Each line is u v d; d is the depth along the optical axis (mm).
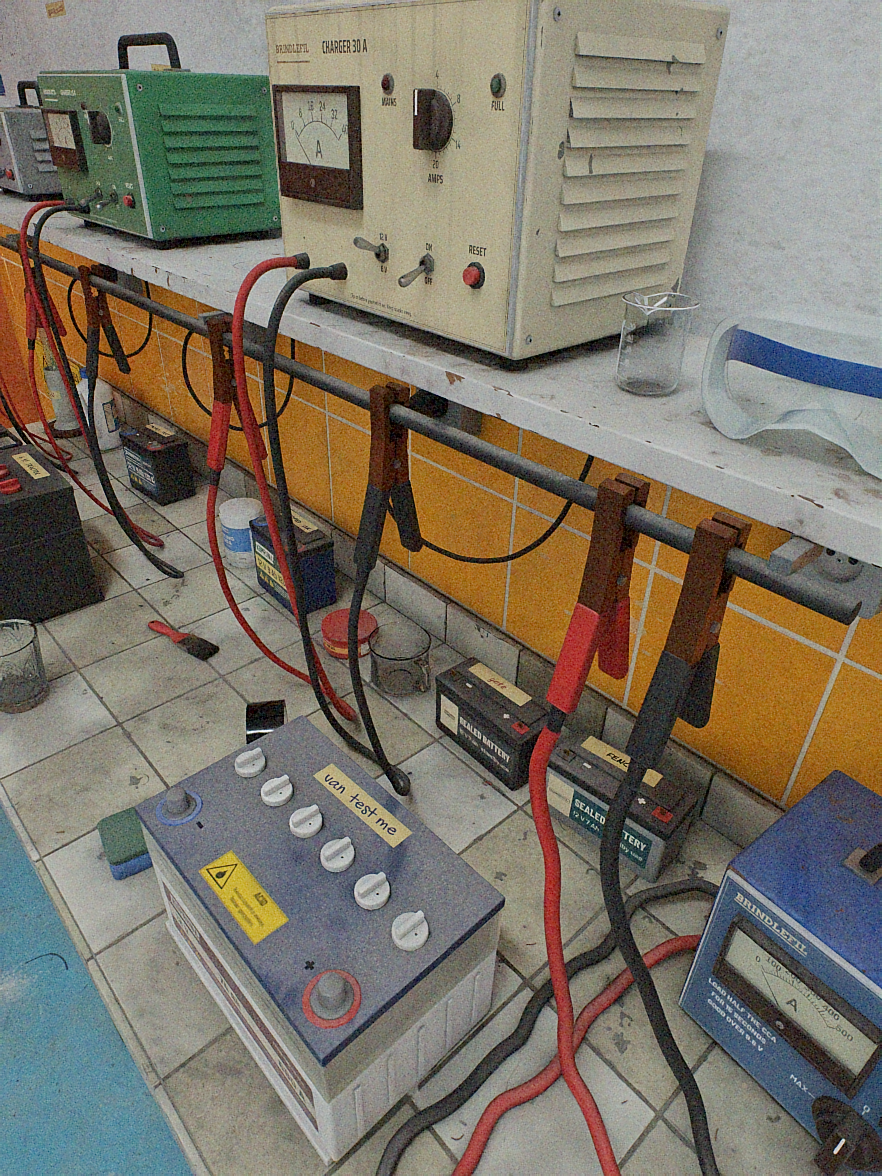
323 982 514
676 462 435
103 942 735
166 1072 639
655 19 481
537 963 726
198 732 978
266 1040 603
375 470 604
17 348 2451
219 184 938
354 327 648
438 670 1093
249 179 962
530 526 947
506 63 447
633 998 700
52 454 1704
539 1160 592
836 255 590
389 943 558
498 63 451
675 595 816
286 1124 609
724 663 799
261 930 564
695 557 408
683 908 779
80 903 769
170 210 913
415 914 560
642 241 560
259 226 997
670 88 511
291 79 600
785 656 741
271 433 657
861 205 566
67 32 1429
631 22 469
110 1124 1247
